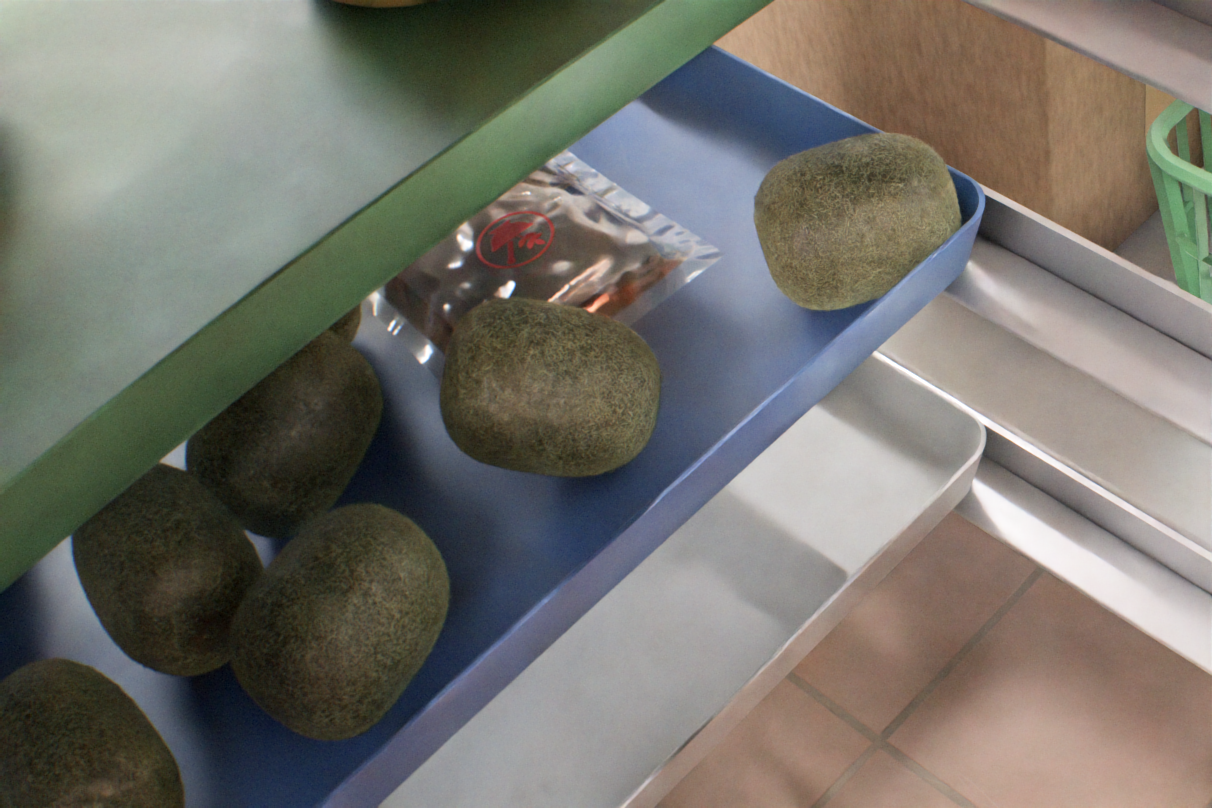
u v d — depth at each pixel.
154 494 0.417
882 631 0.829
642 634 0.593
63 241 0.376
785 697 0.803
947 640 0.825
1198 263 0.645
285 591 0.393
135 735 0.375
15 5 0.455
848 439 0.656
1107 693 0.803
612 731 0.564
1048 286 0.538
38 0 0.455
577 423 0.448
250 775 0.411
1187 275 0.663
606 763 0.556
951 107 0.692
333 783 0.411
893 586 0.849
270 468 0.438
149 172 0.393
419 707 0.428
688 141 0.590
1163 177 0.622
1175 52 0.416
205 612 0.409
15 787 0.355
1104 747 0.782
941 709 0.798
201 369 0.320
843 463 0.648
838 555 0.617
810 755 0.780
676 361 0.515
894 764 0.777
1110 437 0.683
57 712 0.366
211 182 0.390
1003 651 0.820
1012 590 0.846
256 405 0.437
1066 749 0.781
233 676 0.433
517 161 0.376
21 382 0.343
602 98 0.390
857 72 0.721
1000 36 0.641
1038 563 0.617
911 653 0.820
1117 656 0.817
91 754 0.361
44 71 0.428
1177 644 0.590
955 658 0.818
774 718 0.795
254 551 0.433
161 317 0.356
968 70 0.668
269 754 0.416
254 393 0.438
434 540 0.467
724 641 0.591
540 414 0.443
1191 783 0.767
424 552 0.419
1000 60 0.650
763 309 0.530
